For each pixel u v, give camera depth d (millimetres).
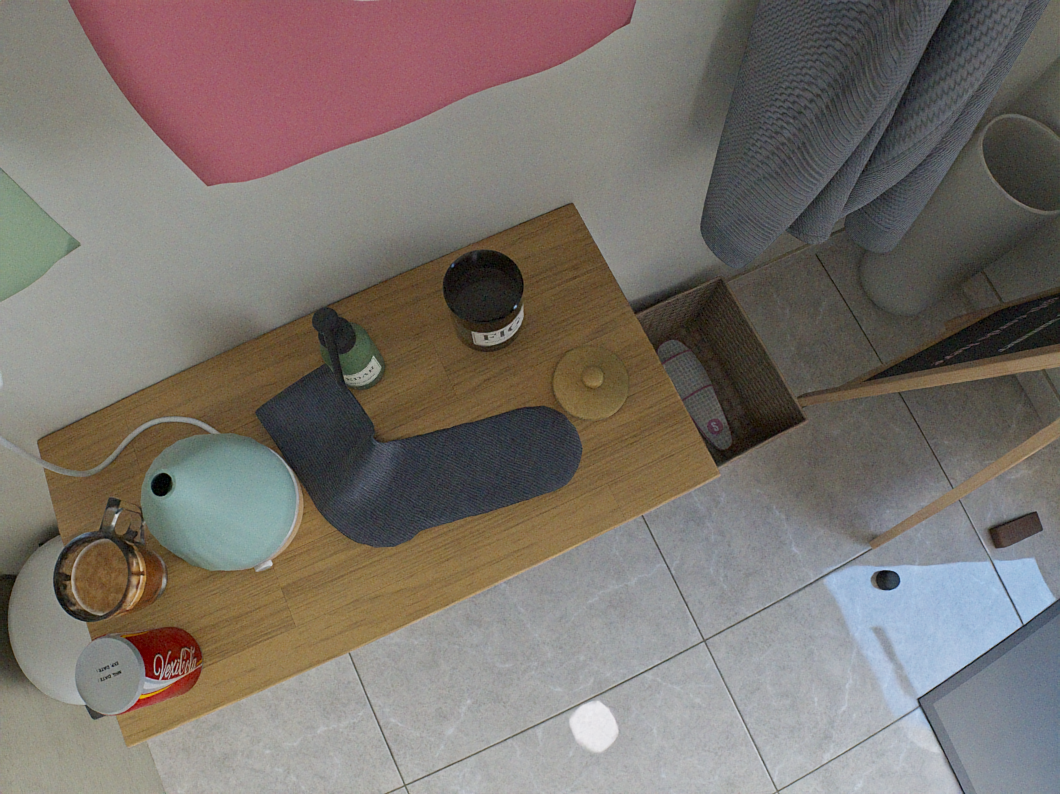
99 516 665
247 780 1163
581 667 1218
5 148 360
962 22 409
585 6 367
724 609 1242
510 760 1176
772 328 1385
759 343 1177
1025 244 1204
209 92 314
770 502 1293
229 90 318
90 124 378
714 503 1293
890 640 1224
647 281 1131
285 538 630
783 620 1236
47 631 862
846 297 1403
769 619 1237
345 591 647
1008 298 1302
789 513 1288
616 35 524
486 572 652
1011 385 1353
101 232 466
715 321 1301
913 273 1238
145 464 679
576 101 586
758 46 503
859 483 1302
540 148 631
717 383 1352
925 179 624
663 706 1199
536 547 658
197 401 696
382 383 701
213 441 559
